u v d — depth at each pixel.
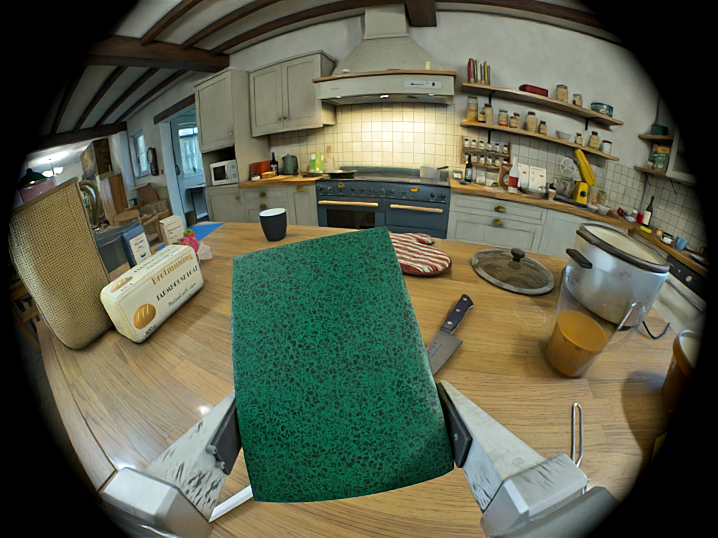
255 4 1.113
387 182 1.808
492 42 1.362
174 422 0.227
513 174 1.545
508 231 1.679
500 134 1.793
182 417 0.237
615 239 0.416
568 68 1.193
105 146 3.519
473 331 0.389
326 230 0.838
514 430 0.220
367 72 1.483
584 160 1.326
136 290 0.330
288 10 1.357
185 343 0.363
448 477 0.187
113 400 0.225
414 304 0.465
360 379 0.075
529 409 0.241
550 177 1.785
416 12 1.237
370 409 0.070
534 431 0.211
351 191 1.899
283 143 2.496
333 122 2.191
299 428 0.067
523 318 0.404
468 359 0.336
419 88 1.467
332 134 2.301
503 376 0.298
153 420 0.220
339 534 0.140
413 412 0.069
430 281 0.536
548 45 1.159
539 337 0.354
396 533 0.139
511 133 1.717
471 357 0.339
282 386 0.074
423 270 0.545
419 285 0.523
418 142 2.096
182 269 0.446
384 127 2.120
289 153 2.537
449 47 1.530
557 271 0.556
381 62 1.562
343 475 0.060
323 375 0.076
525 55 1.310
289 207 2.189
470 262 0.612
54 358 0.250
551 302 0.438
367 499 0.174
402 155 2.206
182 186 4.142
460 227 1.804
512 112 1.652
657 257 0.292
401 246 0.631
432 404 0.070
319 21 1.652
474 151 1.961
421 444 0.064
